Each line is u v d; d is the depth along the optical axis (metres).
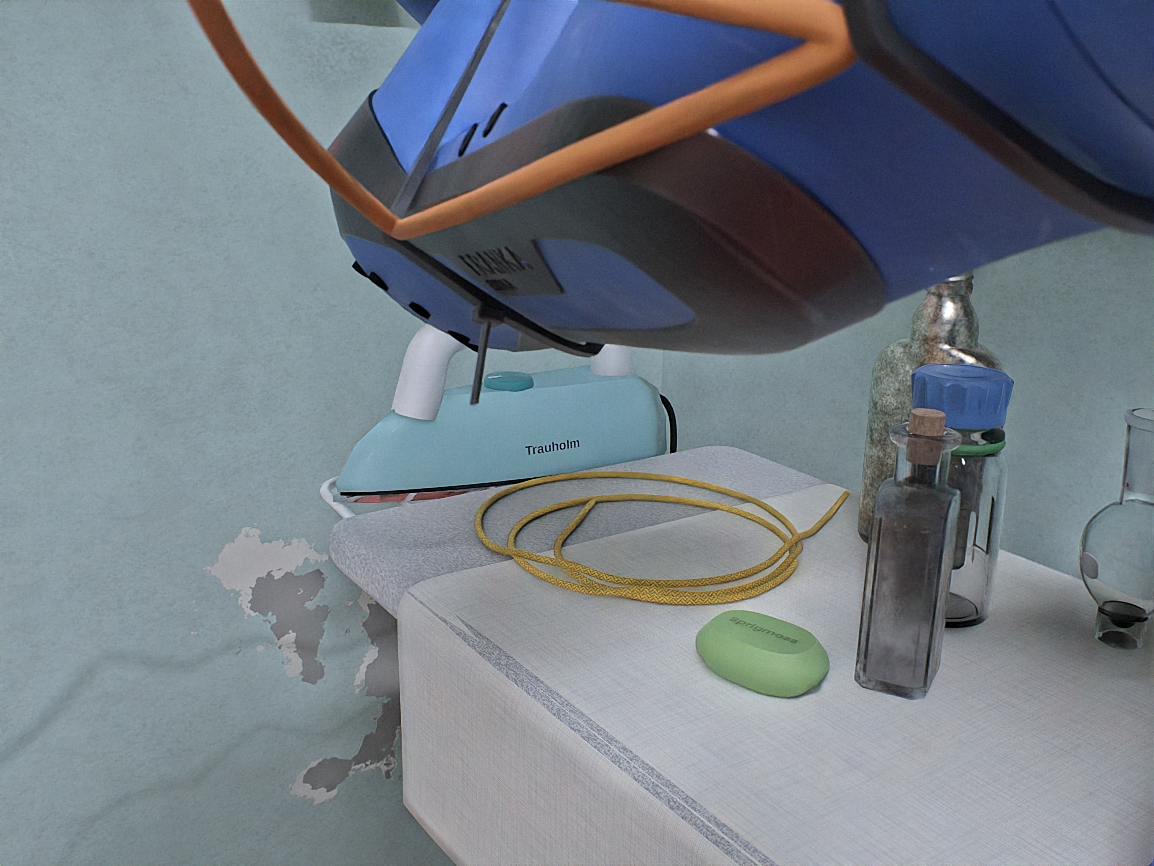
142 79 0.822
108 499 0.882
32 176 0.796
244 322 0.910
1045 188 0.131
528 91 0.208
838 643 0.613
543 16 0.308
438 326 0.349
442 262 0.289
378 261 0.329
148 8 0.812
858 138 0.147
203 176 0.863
